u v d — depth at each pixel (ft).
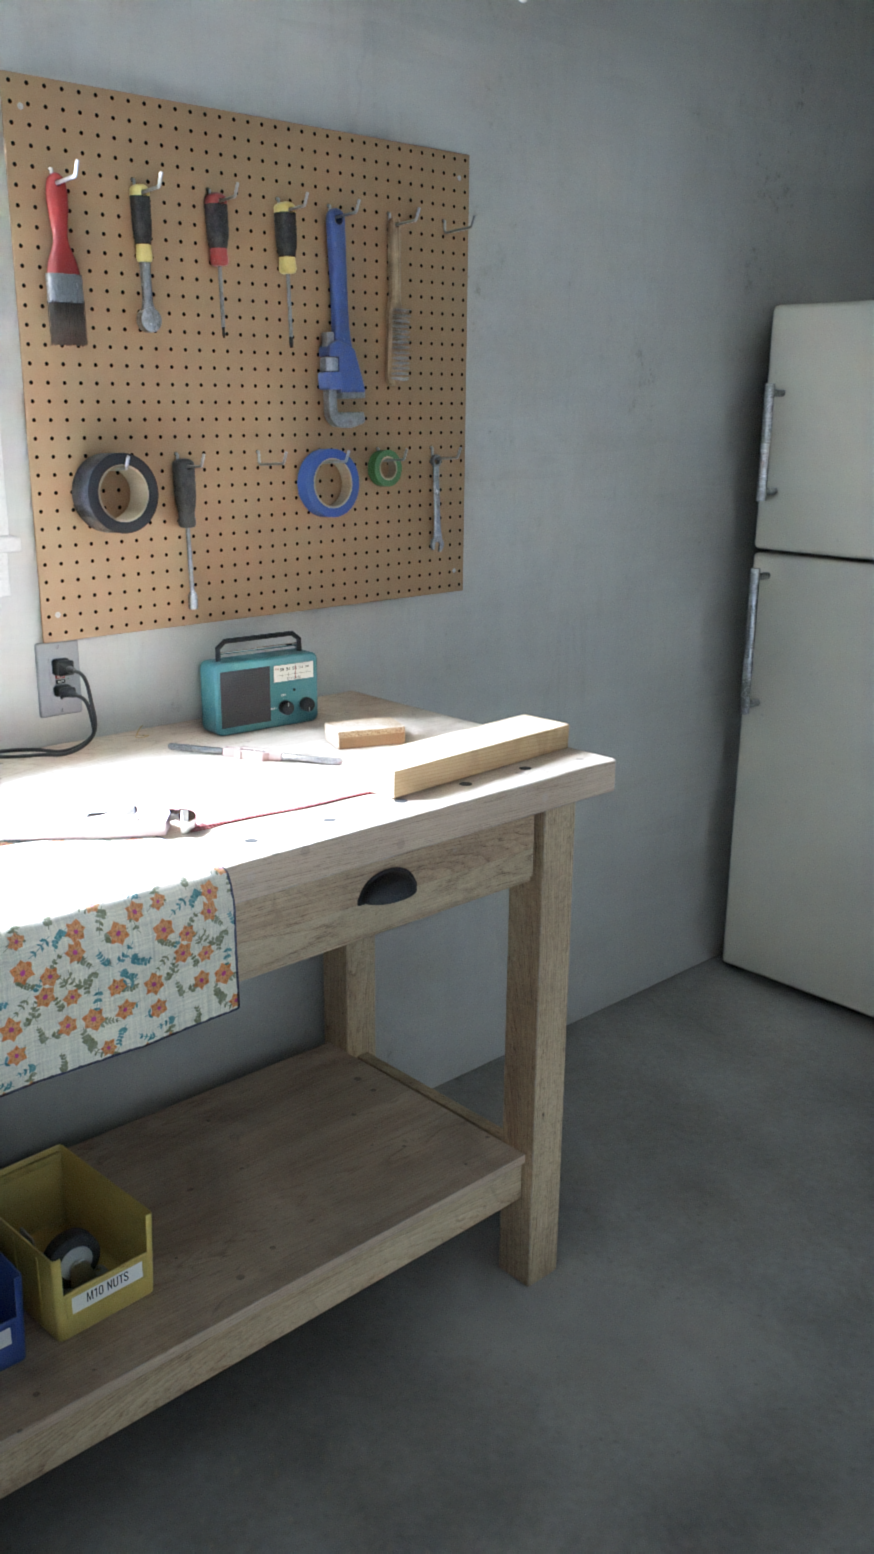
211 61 6.270
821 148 9.776
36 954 4.286
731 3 8.737
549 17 7.669
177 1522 5.534
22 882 4.626
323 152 6.721
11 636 6.202
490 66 7.446
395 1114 7.183
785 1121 8.658
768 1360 6.501
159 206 6.167
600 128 8.151
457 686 8.346
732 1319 6.788
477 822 5.708
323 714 7.124
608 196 8.329
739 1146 8.362
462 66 7.309
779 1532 5.514
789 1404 6.217
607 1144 8.370
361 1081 7.526
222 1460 5.858
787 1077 9.221
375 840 5.306
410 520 7.670
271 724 6.810
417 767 5.681
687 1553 5.409
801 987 10.249
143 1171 6.634
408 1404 6.194
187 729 6.777
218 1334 5.607
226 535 6.818
